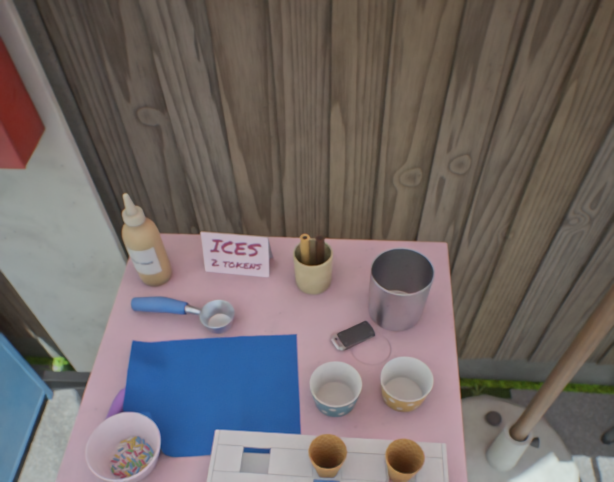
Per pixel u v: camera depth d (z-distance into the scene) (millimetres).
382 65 914
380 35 872
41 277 1230
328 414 825
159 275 965
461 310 1449
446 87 938
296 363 889
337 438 683
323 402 846
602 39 843
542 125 982
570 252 1237
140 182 1172
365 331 904
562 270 1289
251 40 894
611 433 1590
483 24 842
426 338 906
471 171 1077
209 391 867
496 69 903
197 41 904
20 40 771
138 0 859
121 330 940
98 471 759
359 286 971
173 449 816
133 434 822
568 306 1390
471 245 1240
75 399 1793
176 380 881
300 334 921
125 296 980
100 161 1126
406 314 869
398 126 1001
